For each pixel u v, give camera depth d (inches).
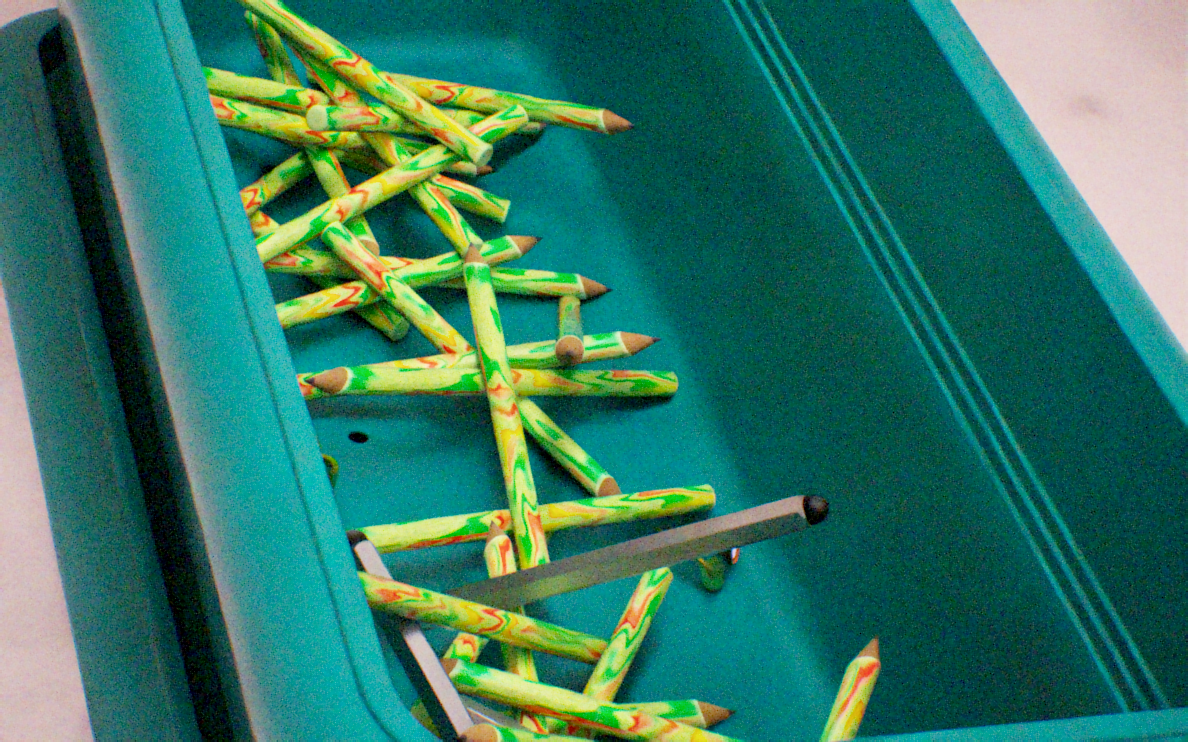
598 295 33.59
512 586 27.55
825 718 28.66
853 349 28.80
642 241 33.96
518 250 32.89
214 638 26.90
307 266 32.20
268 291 22.49
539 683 26.86
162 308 22.80
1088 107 39.46
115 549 28.58
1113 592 24.34
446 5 36.75
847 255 28.89
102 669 27.55
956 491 26.72
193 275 22.73
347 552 20.31
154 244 23.28
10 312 31.91
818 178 29.52
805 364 29.92
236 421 21.42
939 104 27.22
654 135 33.87
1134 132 39.15
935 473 27.13
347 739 19.03
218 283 22.58
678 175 33.17
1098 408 24.51
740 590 29.99
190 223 23.18
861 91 28.87
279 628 19.89
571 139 35.86
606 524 29.96
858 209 28.76
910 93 27.81
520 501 29.13
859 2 28.86
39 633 28.27
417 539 28.75
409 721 19.12
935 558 27.16
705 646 29.24
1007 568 25.80
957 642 26.76
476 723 26.30
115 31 25.35
